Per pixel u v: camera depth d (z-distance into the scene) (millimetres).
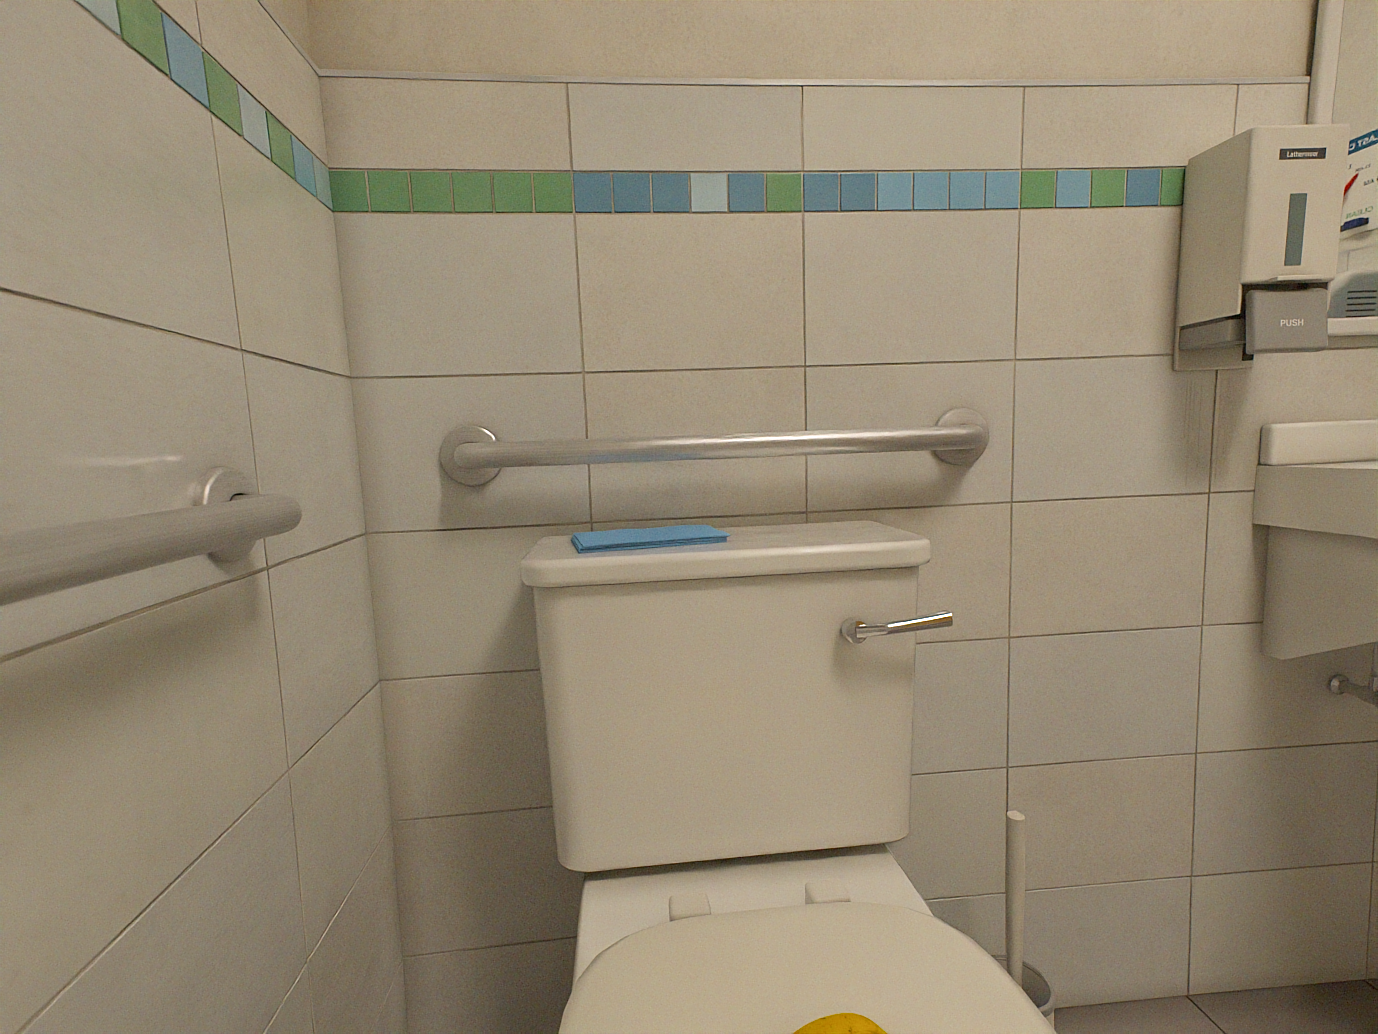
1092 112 902
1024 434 944
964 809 1001
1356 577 887
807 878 747
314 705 707
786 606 725
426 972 946
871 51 873
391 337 846
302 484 704
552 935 959
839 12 863
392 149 822
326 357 778
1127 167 917
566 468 886
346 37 811
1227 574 1000
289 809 650
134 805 453
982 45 886
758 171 869
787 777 753
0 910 360
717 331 885
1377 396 990
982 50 887
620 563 692
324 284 784
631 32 841
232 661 567
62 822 398
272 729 625
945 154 889
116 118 471
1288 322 847
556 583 688
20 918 371
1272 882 1067
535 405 873
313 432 735
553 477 885
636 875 763
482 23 824
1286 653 982
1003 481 949
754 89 856
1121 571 983
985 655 976
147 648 470
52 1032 389
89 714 419
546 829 940
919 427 866
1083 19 895
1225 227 862
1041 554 967
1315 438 964
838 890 667
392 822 917
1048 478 955
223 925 543
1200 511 984
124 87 481
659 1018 514
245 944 572
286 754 651
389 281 838
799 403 907
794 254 884
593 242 857
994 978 546
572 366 871
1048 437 948
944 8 876
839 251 889
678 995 534
